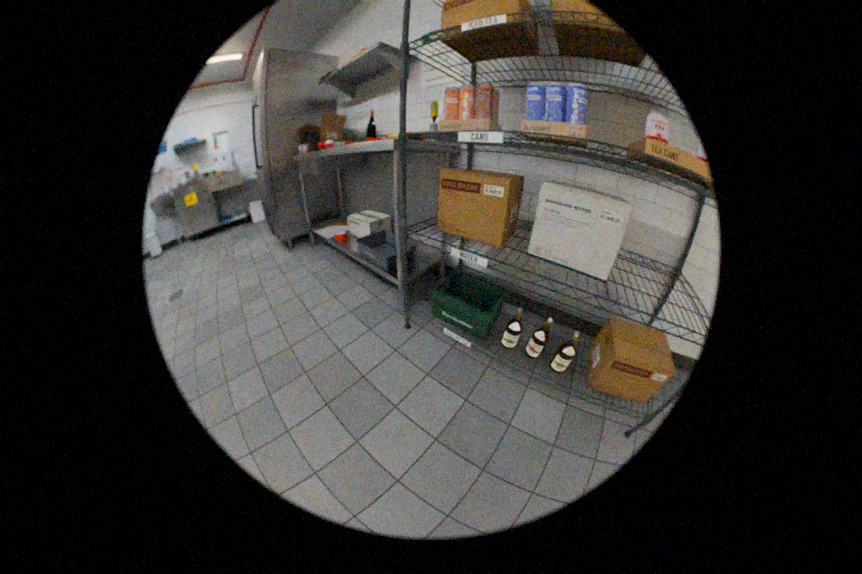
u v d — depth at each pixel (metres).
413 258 1.277
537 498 0.290
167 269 1.177
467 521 0.258
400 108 0.603
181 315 0.763
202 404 0.382
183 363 0.492
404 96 0.585
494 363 0.835
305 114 1.489
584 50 0.351
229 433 0.348
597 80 0.539
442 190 0.713
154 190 1.216
